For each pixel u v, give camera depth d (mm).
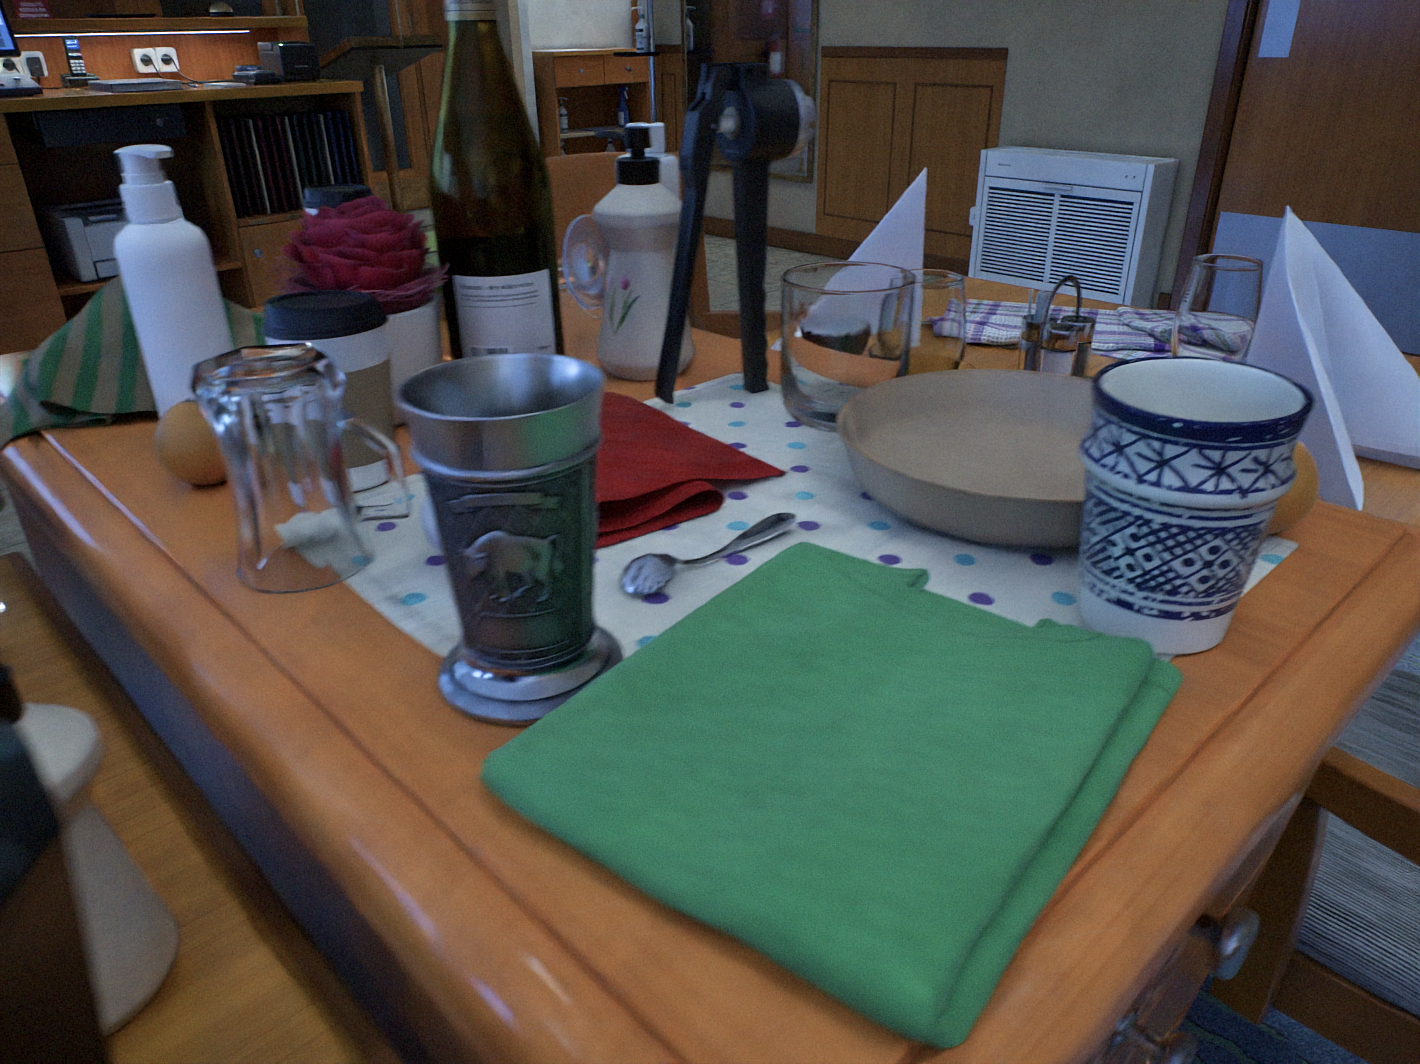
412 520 553
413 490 588
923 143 4615
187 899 467
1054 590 476
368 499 578
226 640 457
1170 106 3813
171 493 591
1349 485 789
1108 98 3966
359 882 348
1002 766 336
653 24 5457
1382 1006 766
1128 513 404
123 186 575
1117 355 1169
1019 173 4119
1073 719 355
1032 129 4228
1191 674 416
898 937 273
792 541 524
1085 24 3939
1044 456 601
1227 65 3618
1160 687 393
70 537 574
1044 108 4162
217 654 449
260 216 3598
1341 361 885
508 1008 290
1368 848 835
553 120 6828
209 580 498
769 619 422
